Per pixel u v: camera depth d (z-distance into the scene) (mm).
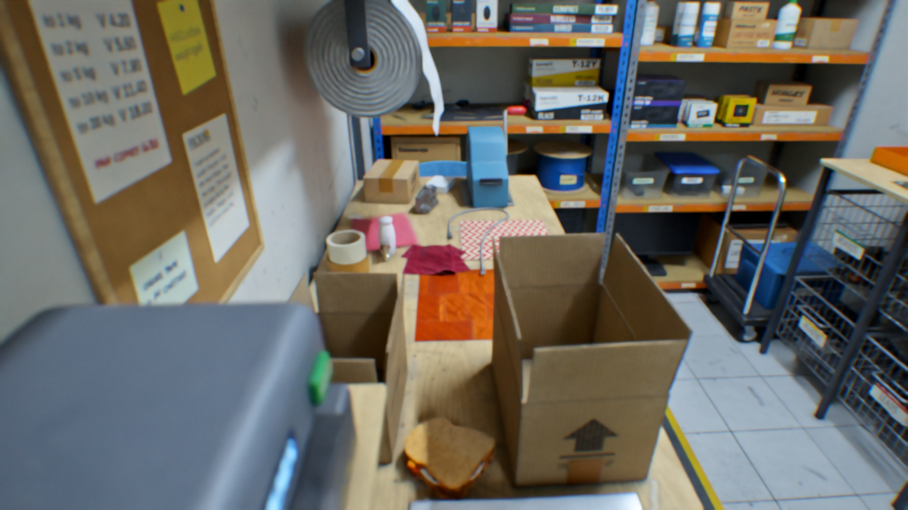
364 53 981
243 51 846
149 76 556
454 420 807
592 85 2428
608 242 2569
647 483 701
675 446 1822
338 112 1603
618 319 793
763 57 2161
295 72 1144
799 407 1997
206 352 296
